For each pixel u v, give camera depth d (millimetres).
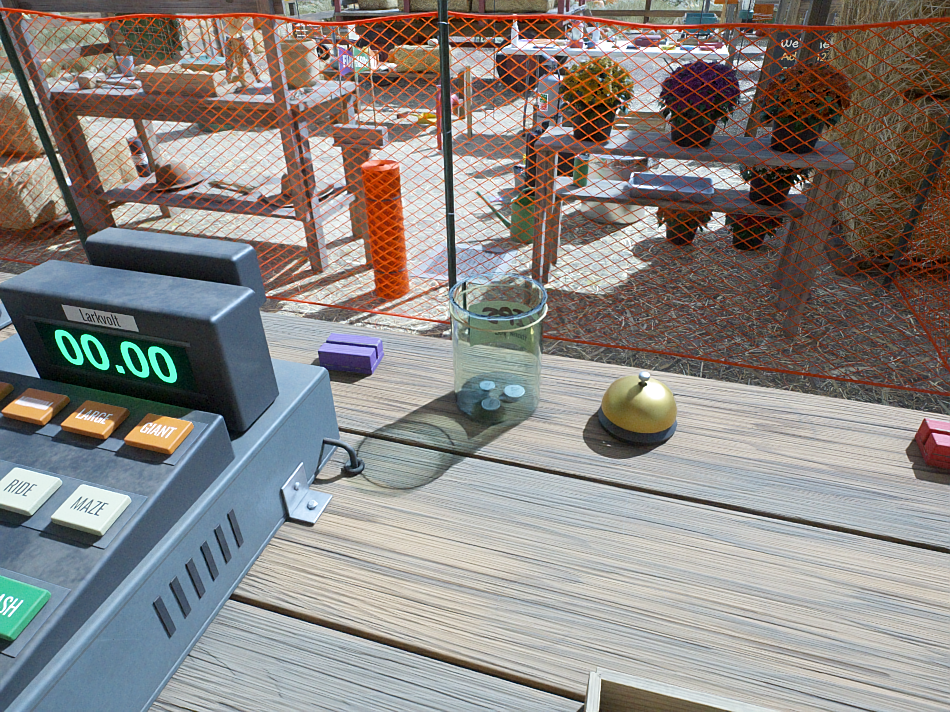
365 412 685
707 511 556
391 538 534
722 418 668
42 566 364
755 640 450
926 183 2621
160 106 2904
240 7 2486
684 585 490
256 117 2785
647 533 535
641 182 2898
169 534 413
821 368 2339
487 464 611
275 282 3034
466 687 423
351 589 491
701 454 620
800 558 511
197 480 437
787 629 457
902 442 632
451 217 2306
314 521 547
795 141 2197
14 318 503
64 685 341
